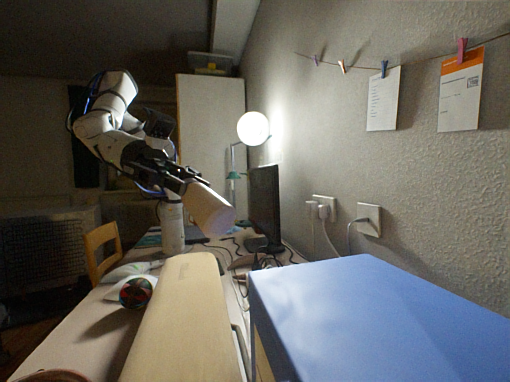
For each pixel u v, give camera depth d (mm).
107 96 587
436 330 155
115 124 564
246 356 361
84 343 448
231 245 1054
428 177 419
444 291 204
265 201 885
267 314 181
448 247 389
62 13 1852
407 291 206
